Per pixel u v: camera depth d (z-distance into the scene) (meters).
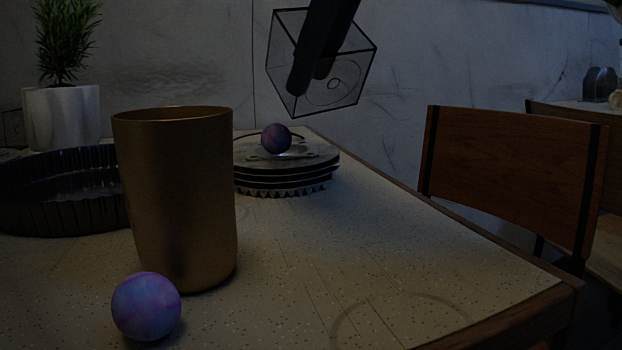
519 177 0.583
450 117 0.728
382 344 0.157
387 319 0.177
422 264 0.236
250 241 0.266
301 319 0.175
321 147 0.461
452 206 1.046
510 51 1.125
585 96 1.154
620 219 0.866
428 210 0.333
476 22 1.064
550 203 0.518
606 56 1.369
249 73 0.796
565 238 0.478
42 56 0.429
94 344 0.131
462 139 0.700
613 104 0.922
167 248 0.177
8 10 0.559
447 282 0.212
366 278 0.219
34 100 0.419
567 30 1.251
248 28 0.792
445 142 0.729
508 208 0.592
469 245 0.260
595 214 0.437
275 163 0.382
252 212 0.325
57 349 0.121
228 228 0.205
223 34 0.768
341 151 0.580
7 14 0.558
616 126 0.542
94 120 0.495
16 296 0.150
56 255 0.204
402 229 0.294
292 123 0.841
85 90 0.475
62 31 0.496
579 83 1.289
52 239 0.225
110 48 0.663
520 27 1.143
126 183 0.176
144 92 0.697
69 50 0.469
